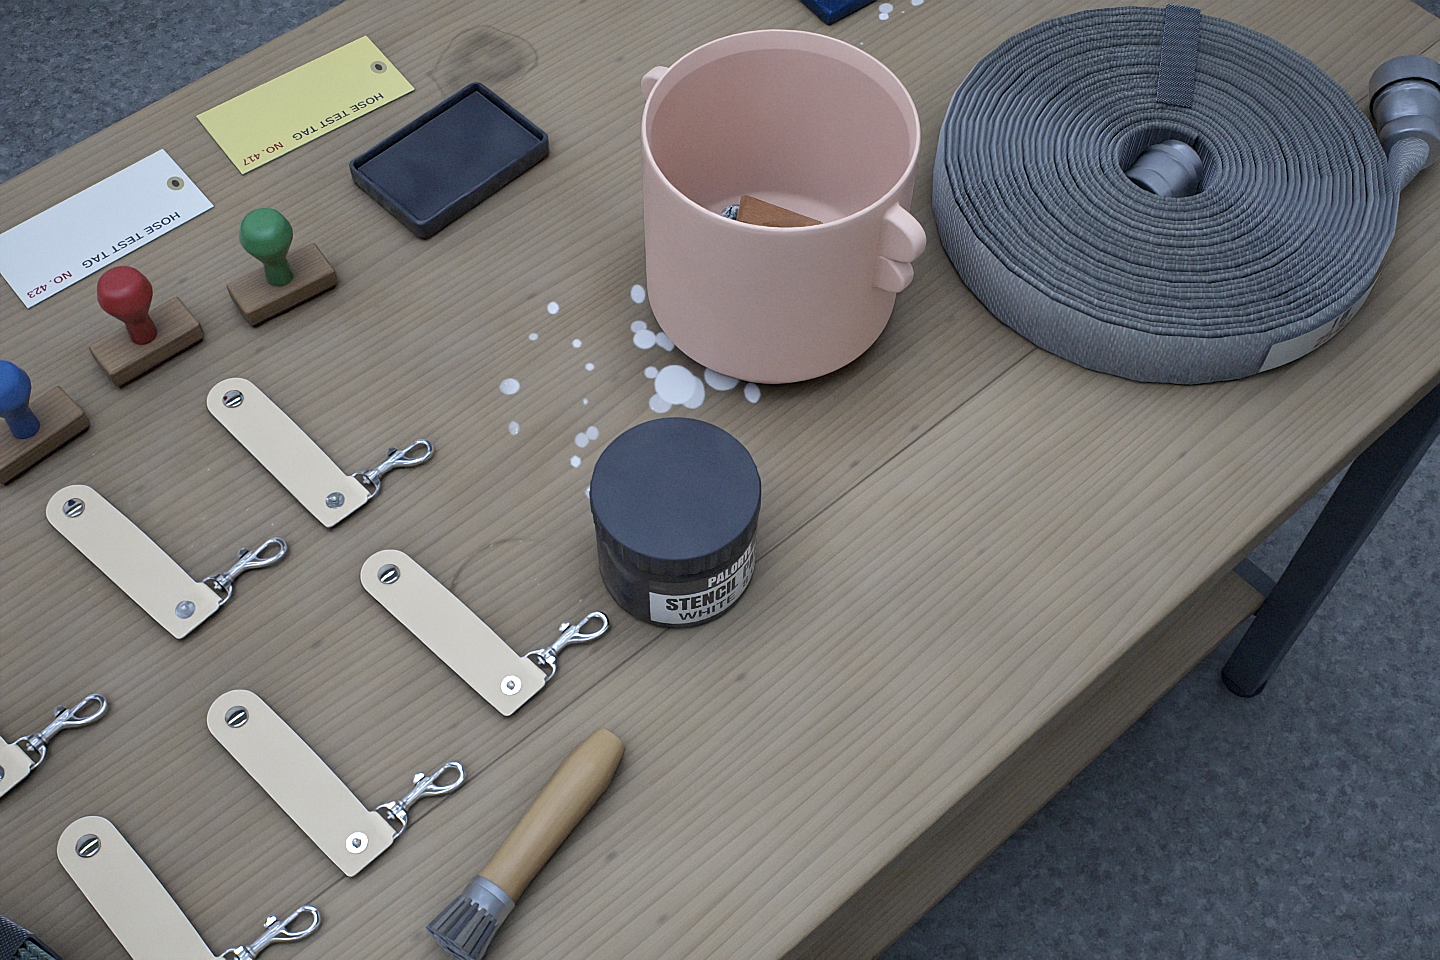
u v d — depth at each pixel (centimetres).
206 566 88.6
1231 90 103.0
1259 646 165.1
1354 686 174.0
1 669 85.0
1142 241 96.5
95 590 87.6
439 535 89.9
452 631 85.9
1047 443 93.8
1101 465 93.0
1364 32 113.0
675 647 86.3
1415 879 162.5
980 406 95.2
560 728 83.7
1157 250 95.8
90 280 99.2
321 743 83.1
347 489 90.6
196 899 78.6
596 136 106.4
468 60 110.1
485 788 81.9
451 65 109.8
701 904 78.9
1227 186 98.5
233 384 94.4
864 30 112.3
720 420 94.3
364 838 79.6
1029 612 87.8
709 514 81.7
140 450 92.6
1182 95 102.3
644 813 81.3
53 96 218.6
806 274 85.0
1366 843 164.5
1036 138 101.0
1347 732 171.1
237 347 96.6
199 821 80.7
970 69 110.3
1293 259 96.0
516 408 94.6
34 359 95.9
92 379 95.2
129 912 77.6
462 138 104.5
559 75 109.4
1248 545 91.4
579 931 78.0
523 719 84.0
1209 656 175.7
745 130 95.8
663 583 82.4
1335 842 164.5
